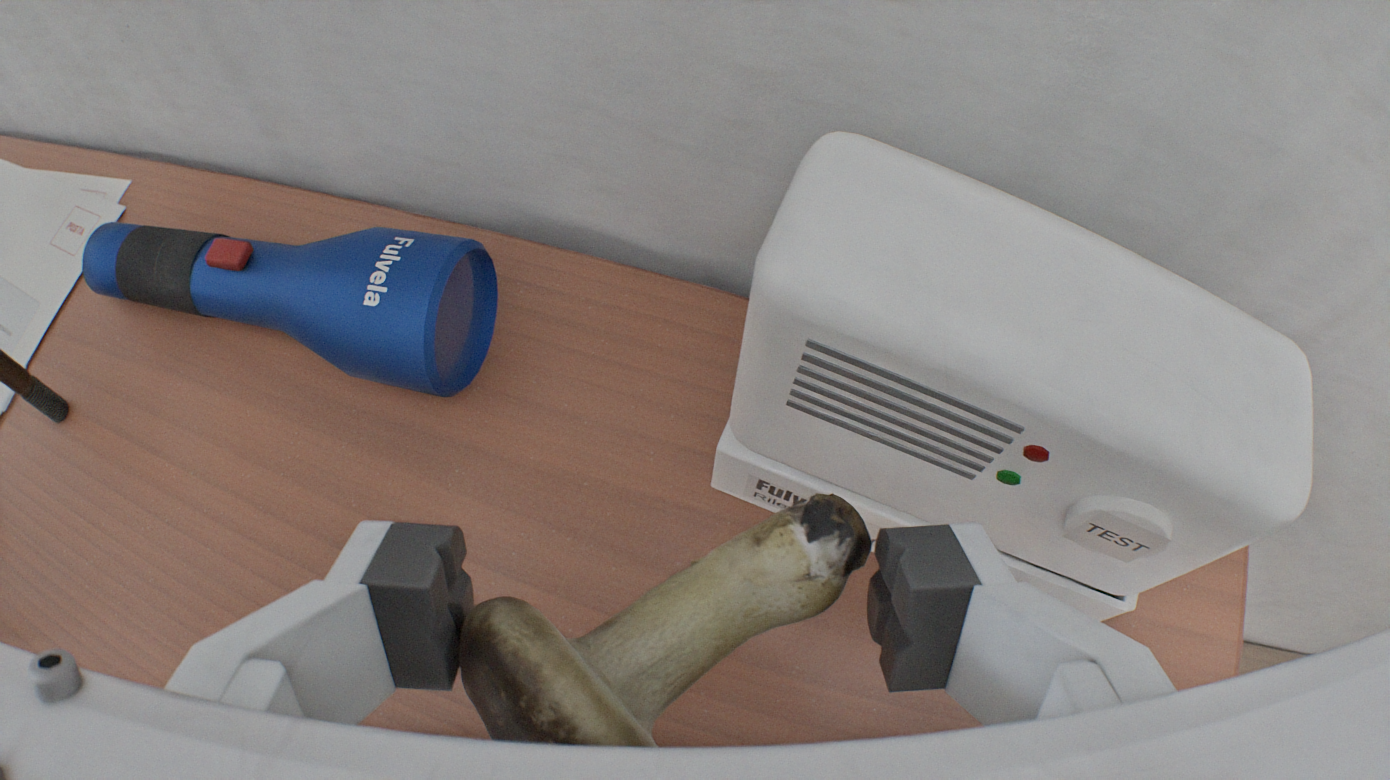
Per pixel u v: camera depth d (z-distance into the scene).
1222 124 0.117
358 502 0.197
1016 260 0.111
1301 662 0.056
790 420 0.146
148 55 0.207
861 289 0.110
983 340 0.106
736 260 0.229
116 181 0.251
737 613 0.100
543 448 0.204
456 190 0.239
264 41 0.191
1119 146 0.136
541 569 0.191
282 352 0.216
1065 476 0.119
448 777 0.051
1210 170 0.129
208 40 0.195
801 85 0.158
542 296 0.224
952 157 0.160
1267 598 0.319
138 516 0.192
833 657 0.182
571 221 0.237
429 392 0.192
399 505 0.197
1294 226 0.129
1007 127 0.145
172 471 0.199
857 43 0.142
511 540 0.194
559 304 0.223
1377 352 0.147
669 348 0.217
